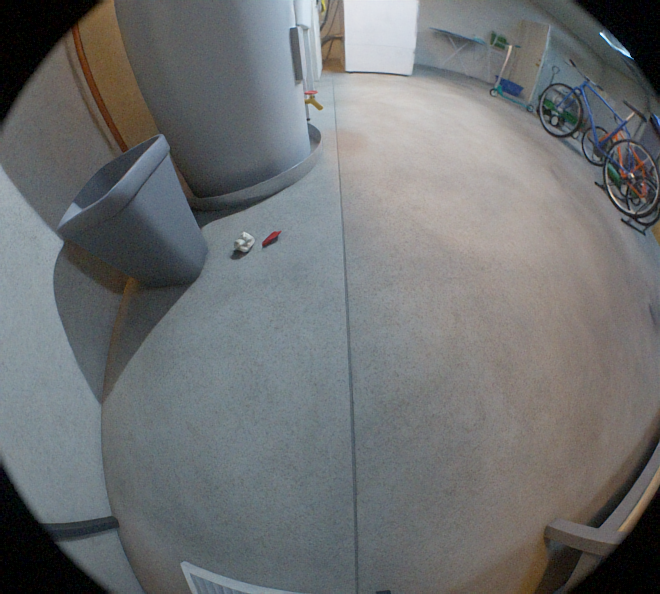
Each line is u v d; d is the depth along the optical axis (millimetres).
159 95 288
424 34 2031
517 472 274
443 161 721
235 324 452
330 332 440
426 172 679
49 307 223
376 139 795
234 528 251
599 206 702
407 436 344
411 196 616
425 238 540
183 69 248
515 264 501
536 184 700
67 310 283
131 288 508
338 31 2147
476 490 274
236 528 251
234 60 287
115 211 223
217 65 278
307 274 501
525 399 347
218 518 258
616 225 639
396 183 646
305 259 520
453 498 274
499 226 564
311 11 597
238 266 520
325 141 793
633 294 425
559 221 593
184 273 459
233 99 373
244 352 424
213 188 592
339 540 249
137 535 173
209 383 394
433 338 425
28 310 153
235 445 339
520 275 485
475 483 282
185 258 437
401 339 428
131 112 371
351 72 1667
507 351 400
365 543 243
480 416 346
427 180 656
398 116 944
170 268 417
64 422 194
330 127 865
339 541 248
